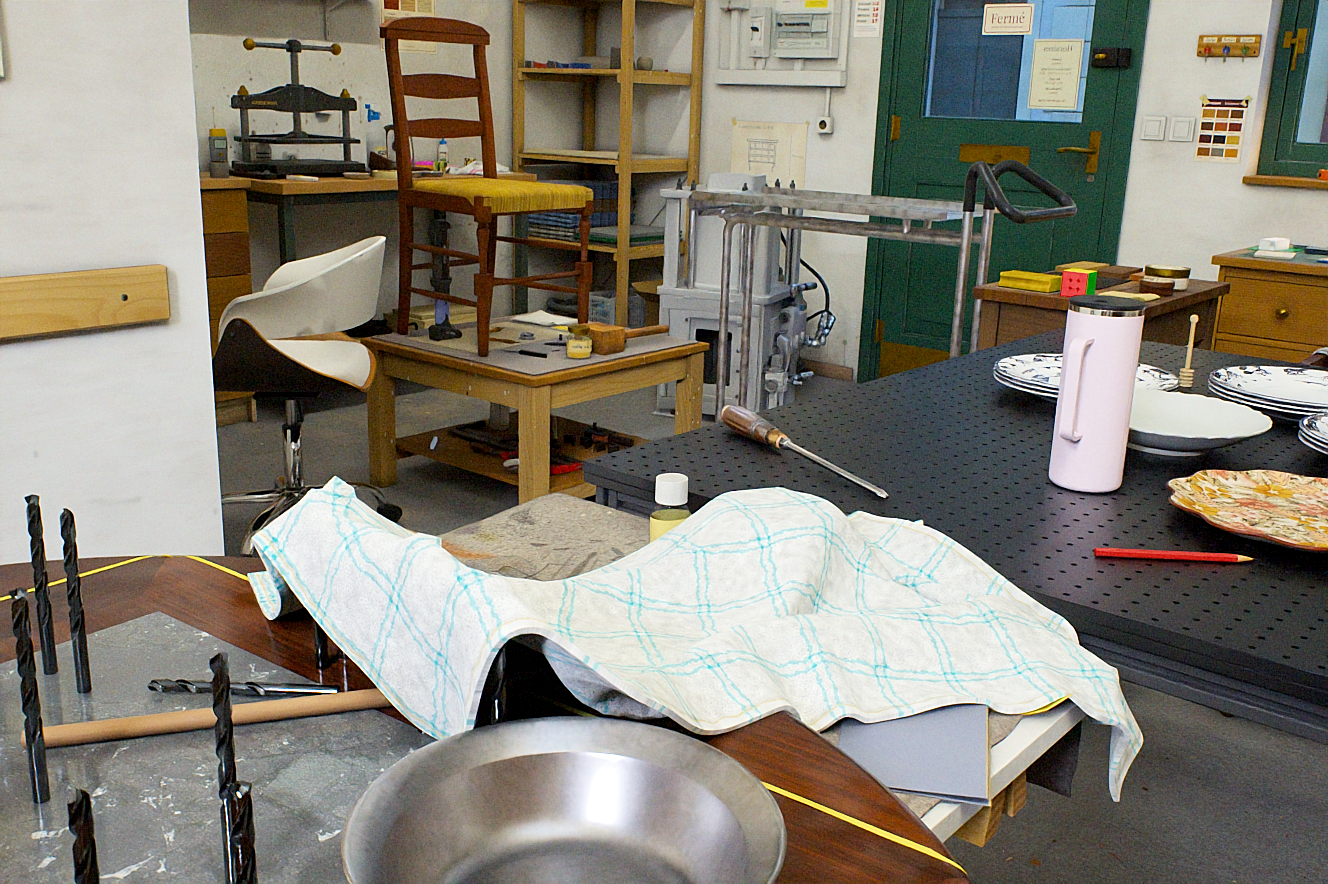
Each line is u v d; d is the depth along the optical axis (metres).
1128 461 1.493
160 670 0.809
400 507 3.605
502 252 5.876
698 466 1.416
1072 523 1.262
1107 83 4.492
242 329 2.880
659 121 5.849
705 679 0.783
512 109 5.751
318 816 0.653
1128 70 4.423
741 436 1.548
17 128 1.404
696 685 0.775
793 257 4.730
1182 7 4.280
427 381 3.562
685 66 5.692
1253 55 4.152
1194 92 4.306
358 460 4.046
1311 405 1.670
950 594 1.055
